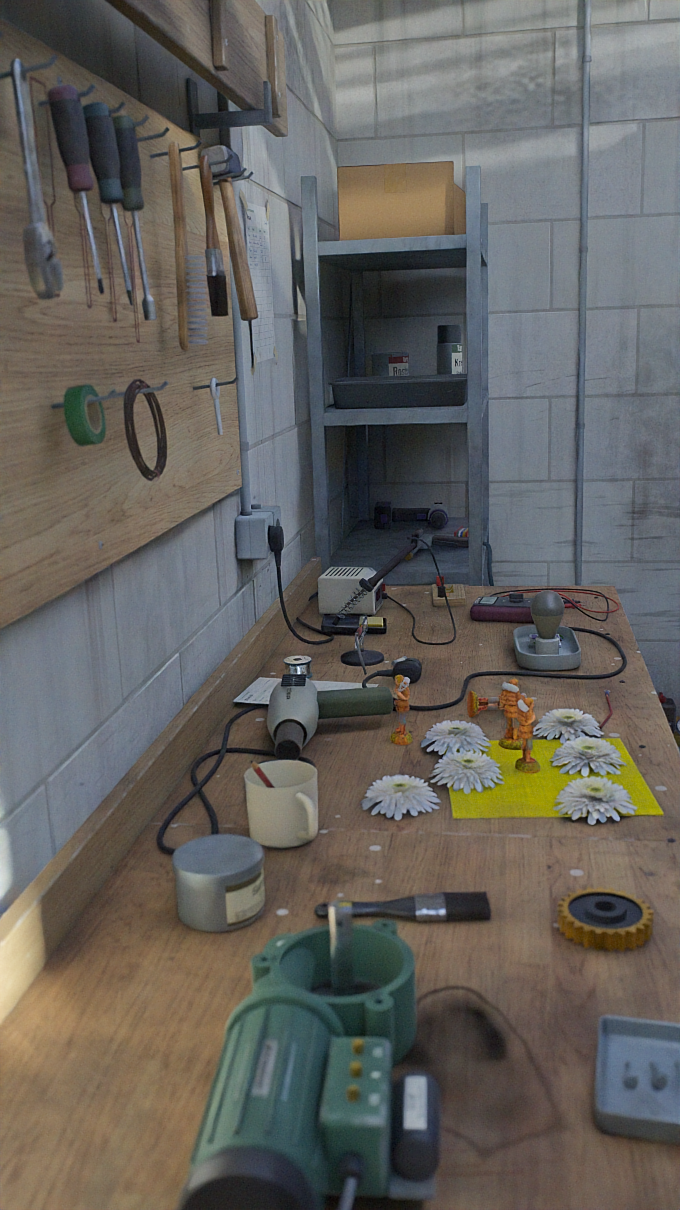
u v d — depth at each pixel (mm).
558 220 3164
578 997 980
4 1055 930
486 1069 890
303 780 1338
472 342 2475
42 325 1129
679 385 3220
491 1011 965
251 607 2148
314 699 1625
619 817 1333
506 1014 960
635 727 1626
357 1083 755
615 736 1594
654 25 3004
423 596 2470
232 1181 666
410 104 3147
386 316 3302
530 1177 775
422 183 2457
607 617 2231
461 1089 867
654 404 3243
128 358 1382
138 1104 864
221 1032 950
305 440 2715
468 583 2610
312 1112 740
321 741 1617
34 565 1111
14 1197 775
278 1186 666
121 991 1015
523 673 1882
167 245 1538
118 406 1347
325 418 2568
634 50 3026
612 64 3043
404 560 2764
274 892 1184
